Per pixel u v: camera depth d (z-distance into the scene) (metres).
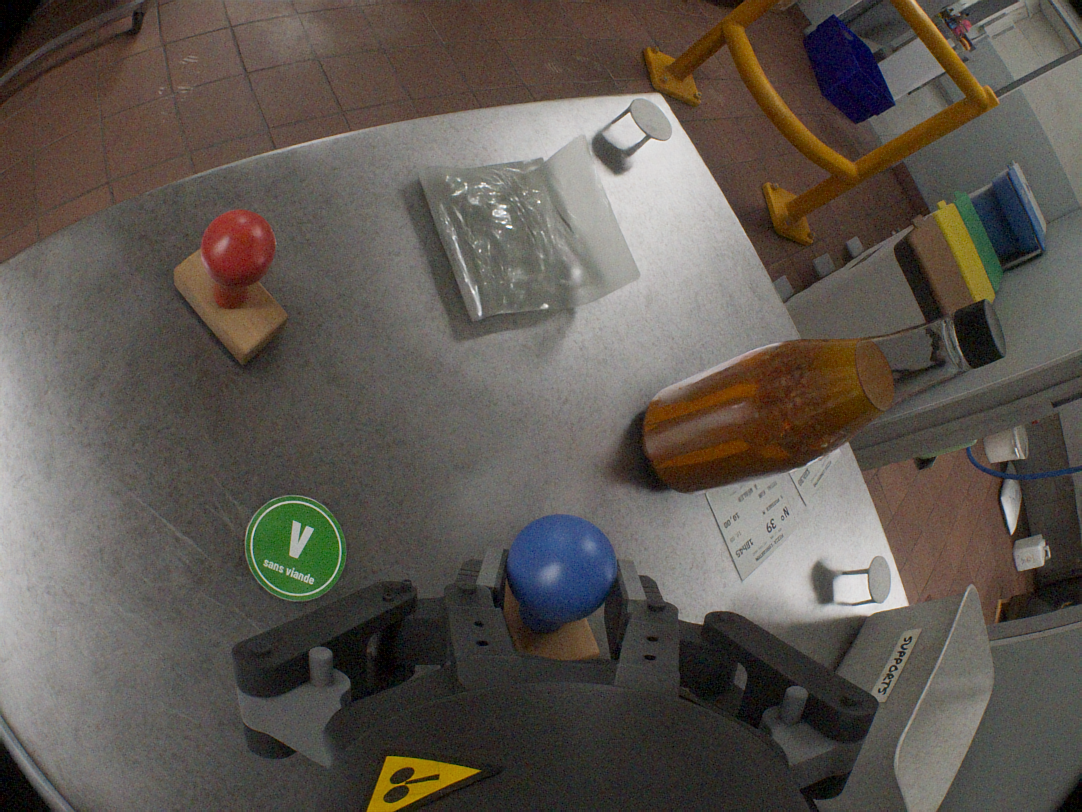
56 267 0.228
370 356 0.316
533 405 0.361
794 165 2.511
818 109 2.934
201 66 1.187
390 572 0.291
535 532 0.180
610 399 0.392
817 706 0.109
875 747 0.323
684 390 0.364
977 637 0.415
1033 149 2.508
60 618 0.192
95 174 0.993
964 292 1.607
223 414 0.267
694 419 0.345
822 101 3.021
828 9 3.115
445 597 0.150
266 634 0.114
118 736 0.189
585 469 0.368
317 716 0.100
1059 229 2.301
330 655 0.112
